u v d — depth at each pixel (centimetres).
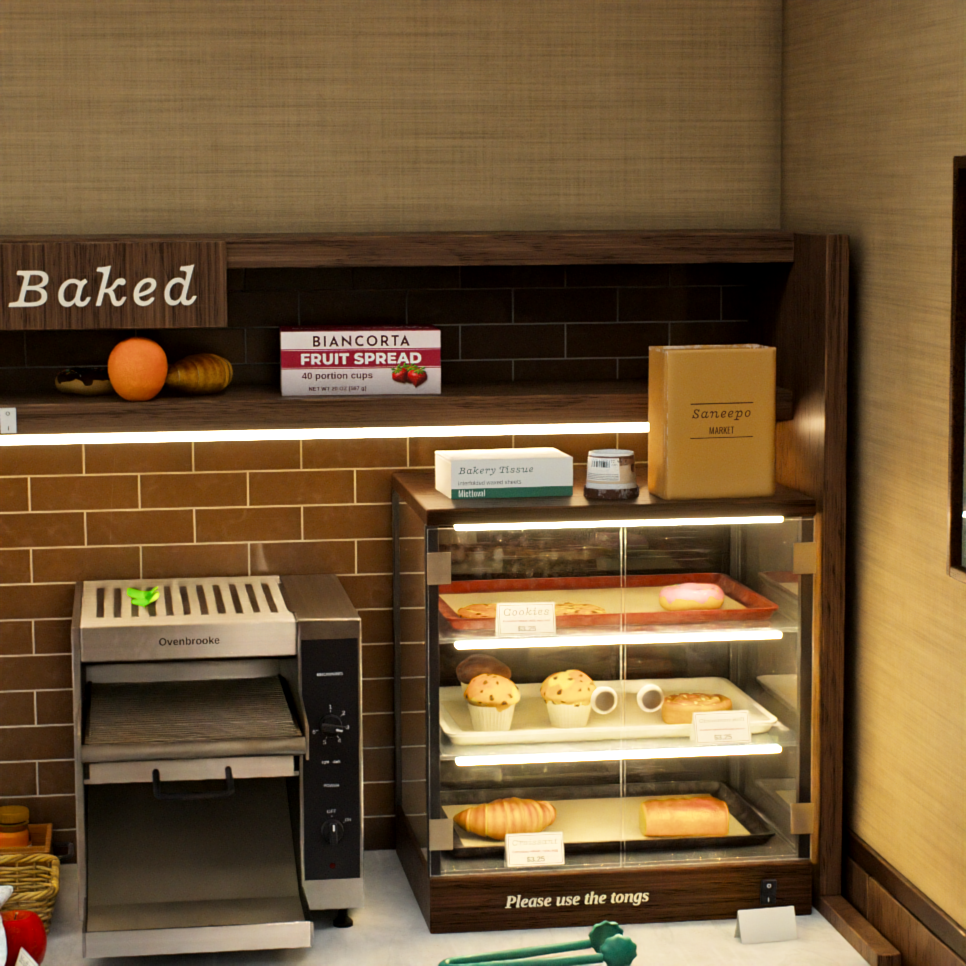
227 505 343.2
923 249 289.5
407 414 321.3
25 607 340.7
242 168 339.6
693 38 346.7
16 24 332.9
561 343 347.4
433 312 344.2
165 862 318.6
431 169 343.4
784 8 346.8
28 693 342.2
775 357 314.2
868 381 312.0
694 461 313.2
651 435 318.1
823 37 328.2
